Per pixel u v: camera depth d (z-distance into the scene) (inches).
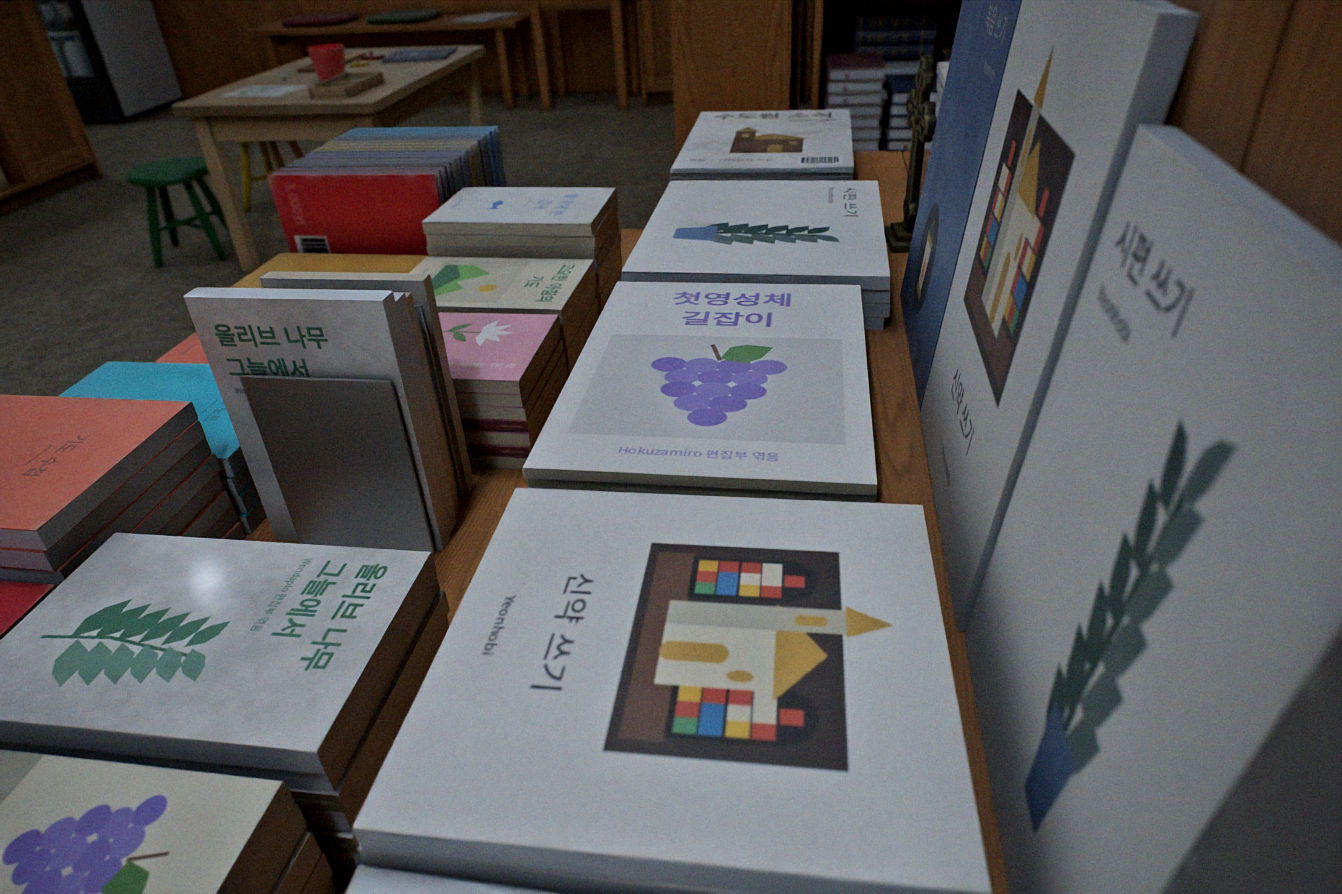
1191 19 10.39
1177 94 10.94
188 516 24.56
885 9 88.04
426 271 35.80
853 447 18.49
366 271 39.28
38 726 16.15
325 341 22.44
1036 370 13.42
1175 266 9.43
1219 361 8.27
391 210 40.47
